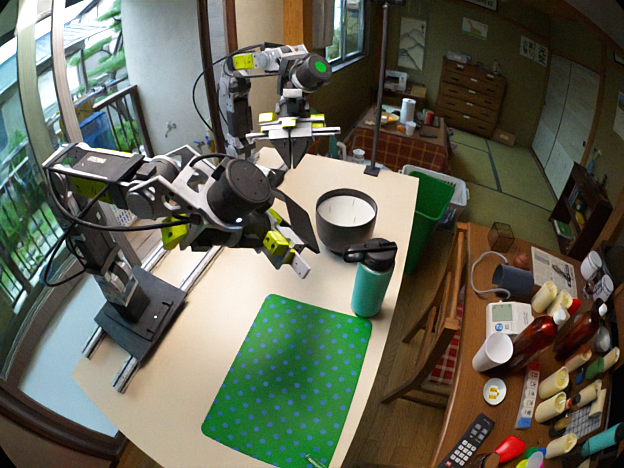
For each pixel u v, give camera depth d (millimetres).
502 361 523
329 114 2438
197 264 740
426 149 2212
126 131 3786
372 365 568
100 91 1351
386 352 1329
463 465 381
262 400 508
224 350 592
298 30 1282
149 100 2056
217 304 684
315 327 641
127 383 486
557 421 372
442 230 1975
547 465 267
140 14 1420
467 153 2914
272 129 564
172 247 349
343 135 3060
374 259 518
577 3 341
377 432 1019
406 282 1649
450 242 1882
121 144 3800
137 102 2081
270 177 384
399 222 904
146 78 1891
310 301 696
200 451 405
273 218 415
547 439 347
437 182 1579
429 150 2205
